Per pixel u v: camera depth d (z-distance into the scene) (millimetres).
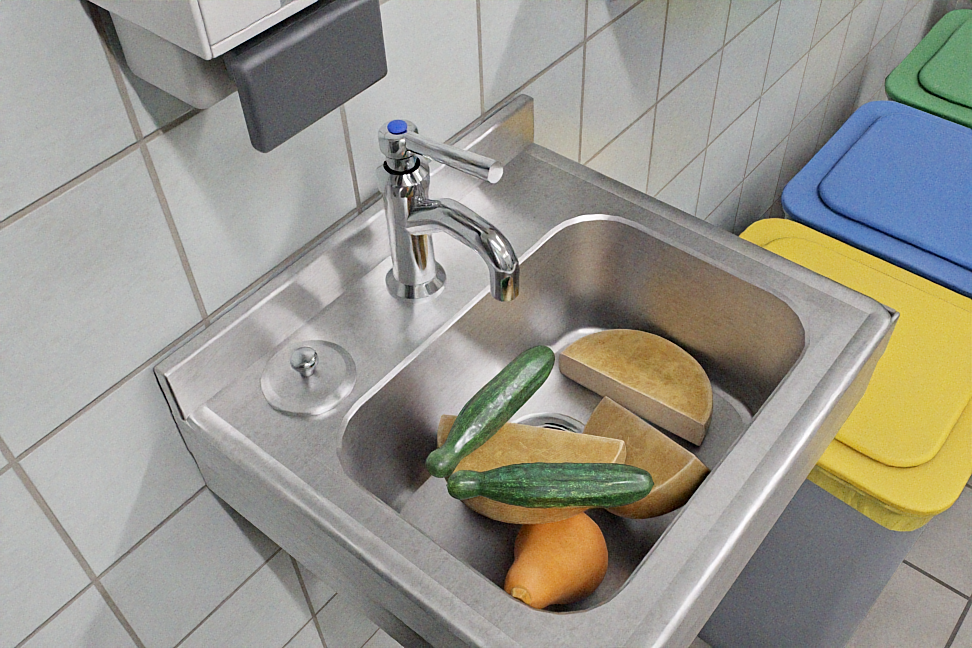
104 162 533
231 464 644
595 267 827
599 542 667
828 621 1163
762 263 750
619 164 1073
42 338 555
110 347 599
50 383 574
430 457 654
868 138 1309
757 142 1423
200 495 742
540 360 702
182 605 790
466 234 644
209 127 582
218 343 651
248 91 445
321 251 702
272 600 904
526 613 556
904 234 1177
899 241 1184
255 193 639
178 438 691
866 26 1600
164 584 757
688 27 1053
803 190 1256
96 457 633
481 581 570
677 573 571
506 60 802
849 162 1274
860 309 714
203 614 821
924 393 1006
